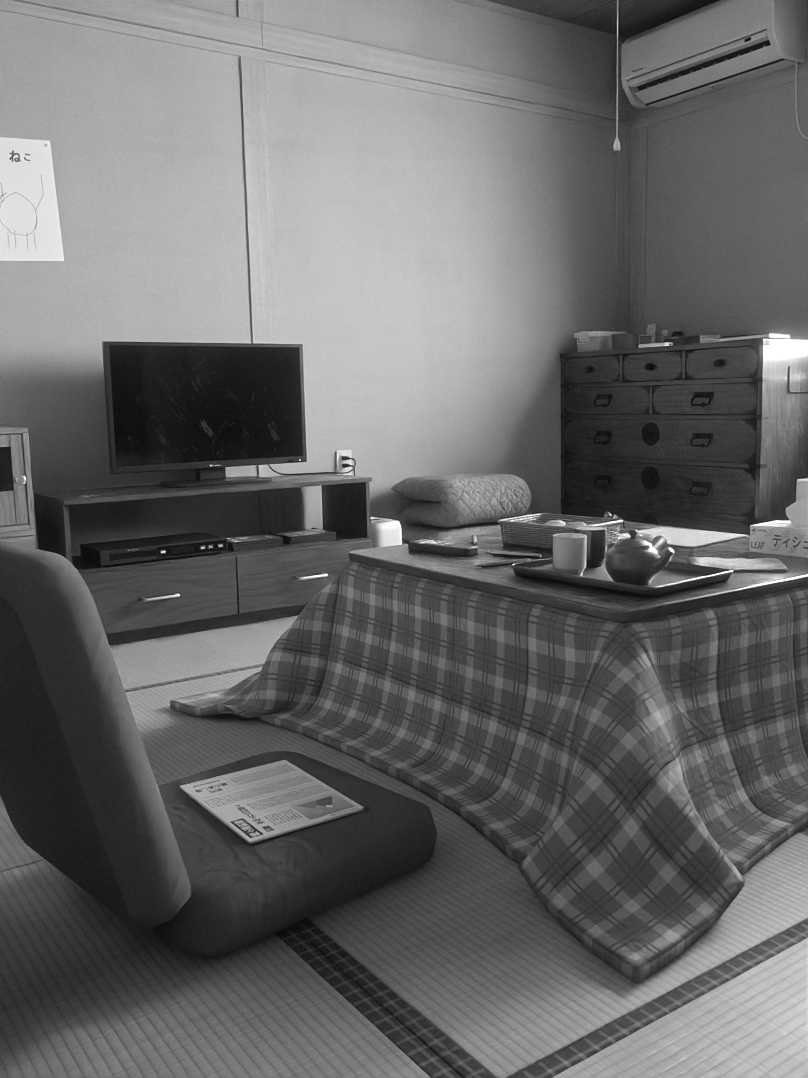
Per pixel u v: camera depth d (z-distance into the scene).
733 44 3.970
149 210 3.438
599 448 4.444
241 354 3.472
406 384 4.123
